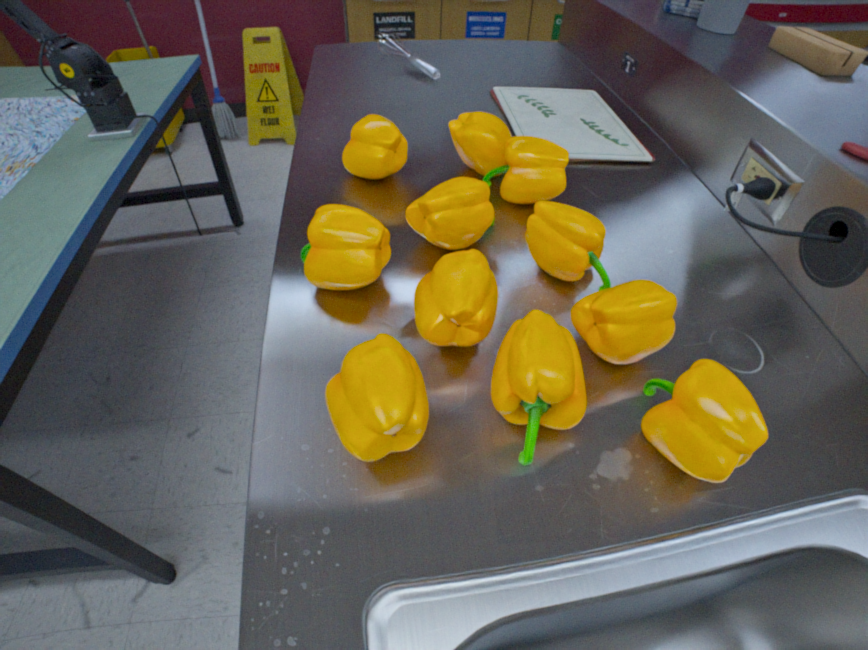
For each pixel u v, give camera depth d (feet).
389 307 1.589
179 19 7.582
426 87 2.867
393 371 1.093
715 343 1.533
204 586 3.597
